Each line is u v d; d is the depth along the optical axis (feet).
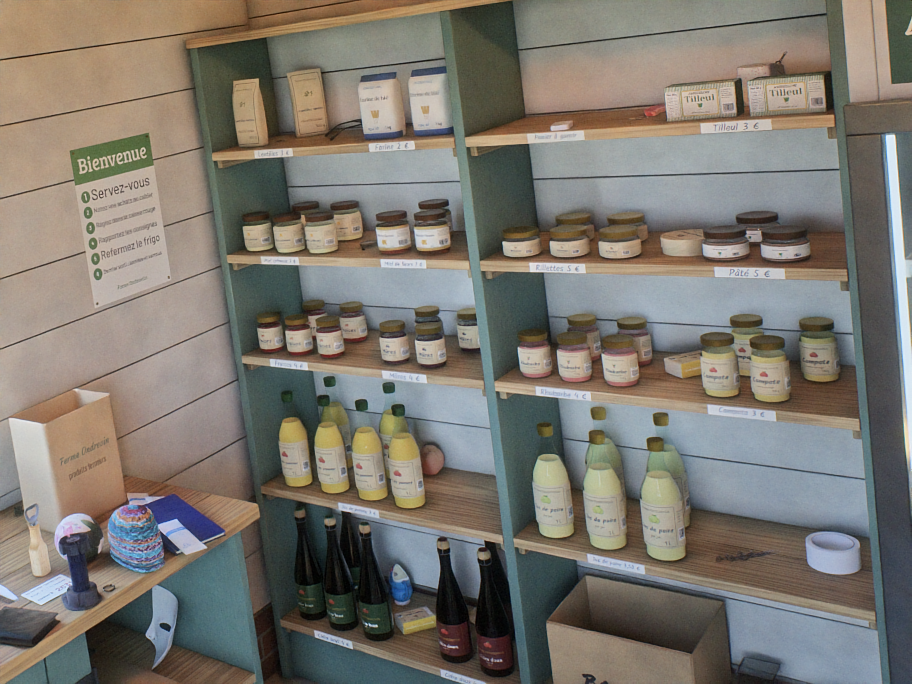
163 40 10.350
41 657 6.724
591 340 8.962
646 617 9.401
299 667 11.087
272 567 10.968
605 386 8.411
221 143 10.600
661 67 8.620
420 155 10.208
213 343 10.722
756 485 8.716
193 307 10.539
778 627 8.805
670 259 7.935
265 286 11.010
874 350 6.061
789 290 8.294
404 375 9.466
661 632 9.339
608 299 9.252
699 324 8.788
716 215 8.545
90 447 8.387
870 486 7.187
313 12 10.711
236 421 10.931
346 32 10.500
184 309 10.449
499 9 9.153
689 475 9.061
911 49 5.818
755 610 8.903
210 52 10.526
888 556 6.203
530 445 9.317
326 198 11.015
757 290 8.446
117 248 9.844
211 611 8.592
